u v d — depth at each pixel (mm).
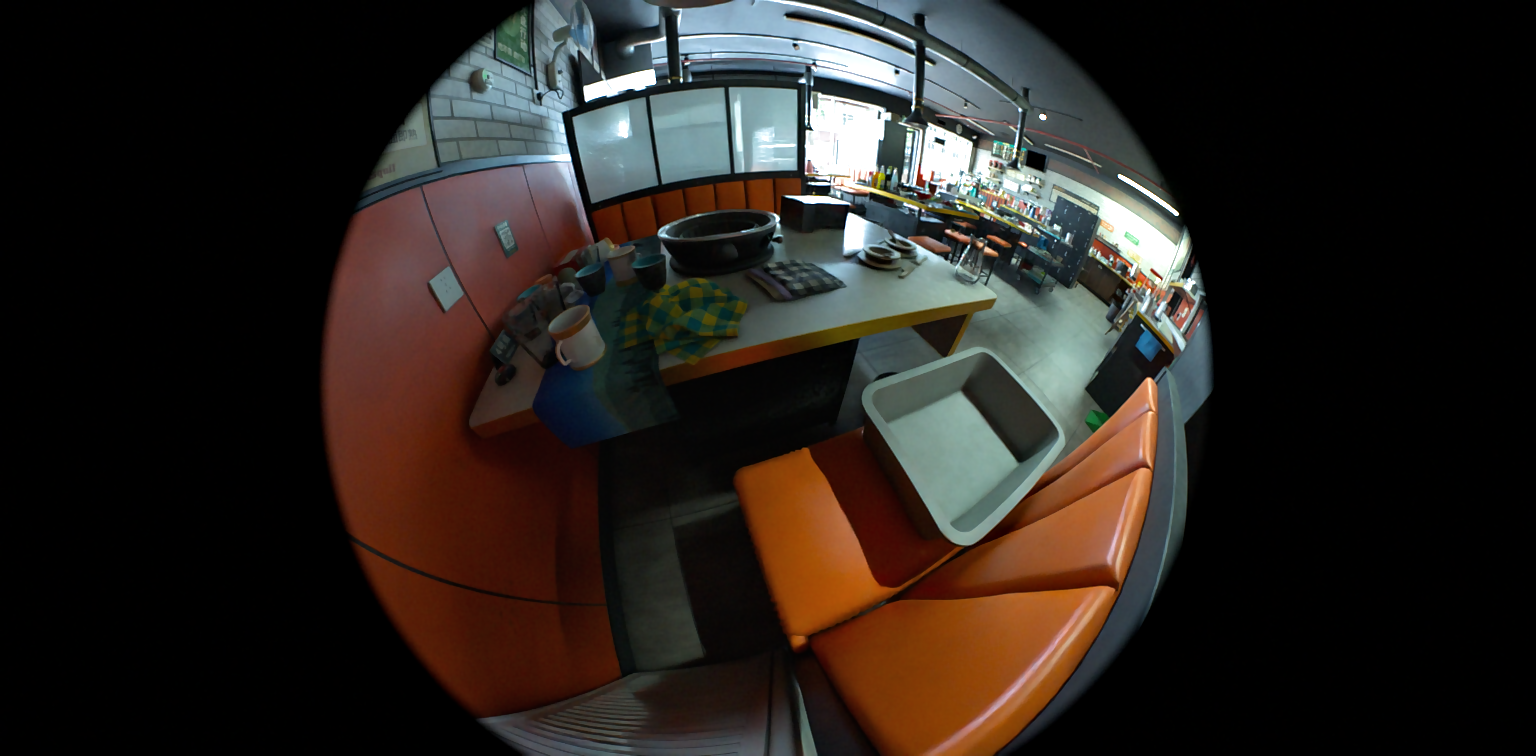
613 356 433
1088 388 1179
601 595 591
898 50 1431
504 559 315
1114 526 76
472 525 271
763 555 468
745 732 150
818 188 4083
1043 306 2129
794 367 820
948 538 321
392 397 152
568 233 1004
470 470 320
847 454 608
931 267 691
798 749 109
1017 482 383
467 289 371
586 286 578
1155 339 484
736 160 1244
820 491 544
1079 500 170
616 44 936
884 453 524
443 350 295
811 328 465
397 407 161
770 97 986
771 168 1335
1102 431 253
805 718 259
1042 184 3350
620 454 1108
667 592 717
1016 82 968
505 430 360
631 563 779
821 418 1109
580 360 397
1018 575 153
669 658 545
